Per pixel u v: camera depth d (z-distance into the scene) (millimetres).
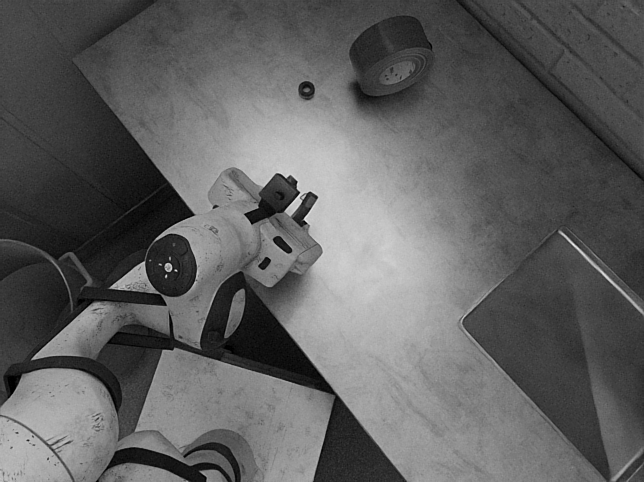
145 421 1023
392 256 896
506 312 868
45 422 417
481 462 815
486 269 889
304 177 933
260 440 1013
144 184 1684
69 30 1003
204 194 927
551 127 953
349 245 902
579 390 837
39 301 1619
